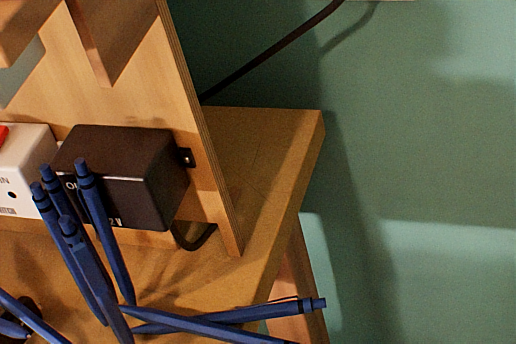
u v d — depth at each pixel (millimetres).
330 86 718
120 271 546
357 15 656
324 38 683
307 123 690
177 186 533
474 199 763
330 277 916
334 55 692
